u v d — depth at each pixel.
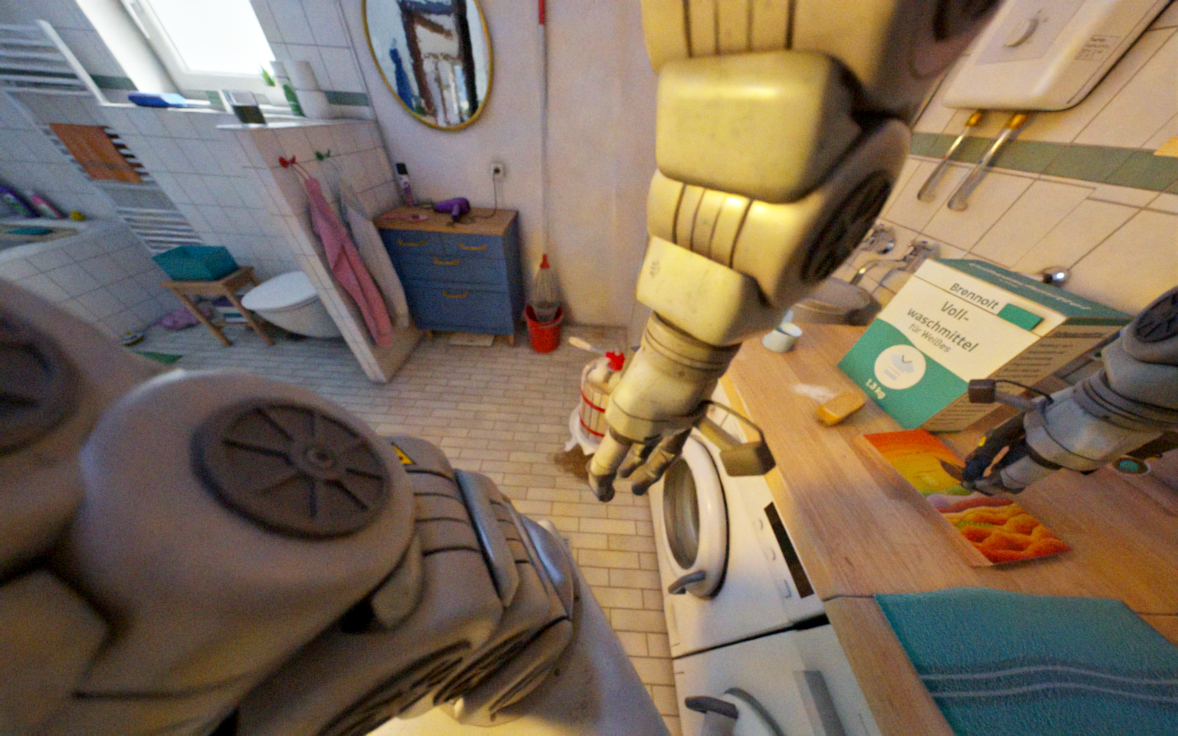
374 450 0.129
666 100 0.116
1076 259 0.577
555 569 0.309
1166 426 0.247
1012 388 0.444
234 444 0.084
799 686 0.396
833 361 0.664
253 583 0.069
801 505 0.412
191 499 0.070
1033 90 0.574
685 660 0.837
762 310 0.146
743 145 0.102
